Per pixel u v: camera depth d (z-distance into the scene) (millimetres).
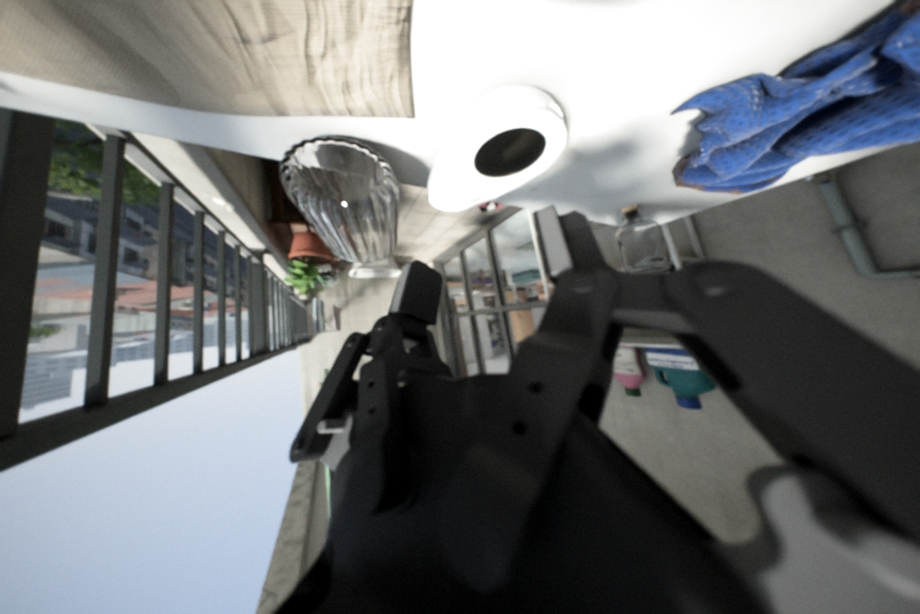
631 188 222
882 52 86
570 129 143
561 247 61
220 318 559
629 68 109
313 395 2141
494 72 106
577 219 68
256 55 90
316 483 1637
